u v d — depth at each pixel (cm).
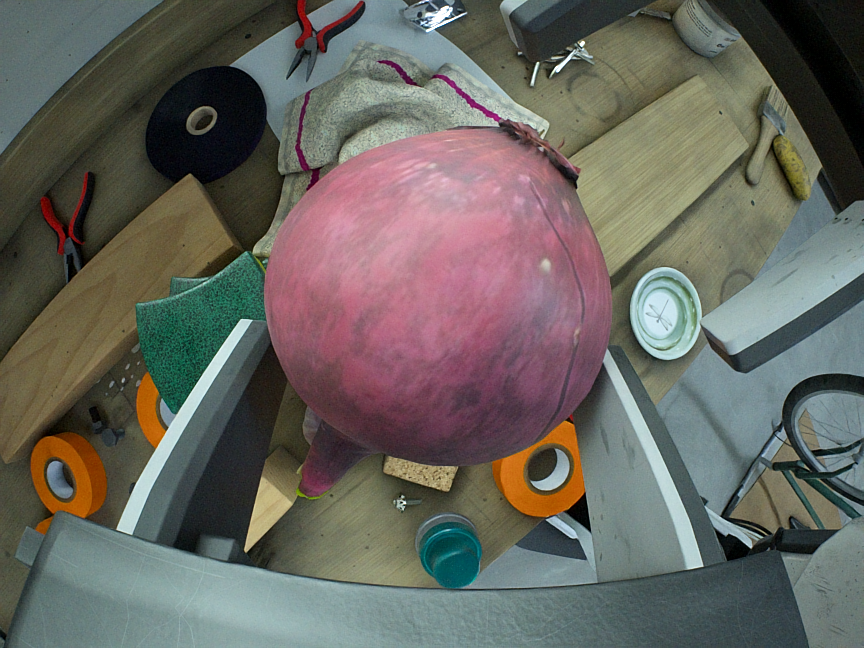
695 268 44.1
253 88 37.9
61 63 26.4
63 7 21.5
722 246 44.9
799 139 48.7
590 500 8.7
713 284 44.4
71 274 36.0
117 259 33.3
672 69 45.7
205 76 37.3
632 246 41.1
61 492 32.6
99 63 28.9
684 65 46.1
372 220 6.1
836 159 7.4
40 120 27.8
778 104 46.7
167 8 29.9
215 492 6.3
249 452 8.0
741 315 7.4
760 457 141.7
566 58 42.3
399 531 38.9
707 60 46.9
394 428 6.7
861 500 89.8
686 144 42.9
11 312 34.6
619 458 7.7
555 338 6.4
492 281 5.9
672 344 42.0
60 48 24.9
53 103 28.0
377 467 39.0
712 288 44.3
